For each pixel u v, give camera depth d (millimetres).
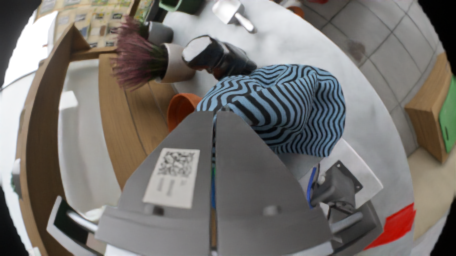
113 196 267
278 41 255
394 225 127
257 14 260
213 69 272
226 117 88
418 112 278
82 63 362
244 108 103
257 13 259
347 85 195
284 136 165
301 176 295
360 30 523
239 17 262
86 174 242
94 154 284
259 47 286
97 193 241
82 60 331
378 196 175
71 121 263
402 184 130
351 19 530
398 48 340
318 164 245
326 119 237
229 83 169
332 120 228
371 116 176
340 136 223
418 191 219
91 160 270
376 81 580
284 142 171
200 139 70
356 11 464
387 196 158
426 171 210
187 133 73
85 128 293
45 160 101
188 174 52
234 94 138
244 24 255
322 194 187
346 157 217
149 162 55
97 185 252
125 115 347
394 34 312
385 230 145
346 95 202
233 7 284
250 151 66
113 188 278
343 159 221
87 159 262
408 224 90
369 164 190
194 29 394
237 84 163
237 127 81
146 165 53
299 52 236
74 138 254
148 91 449
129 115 356
